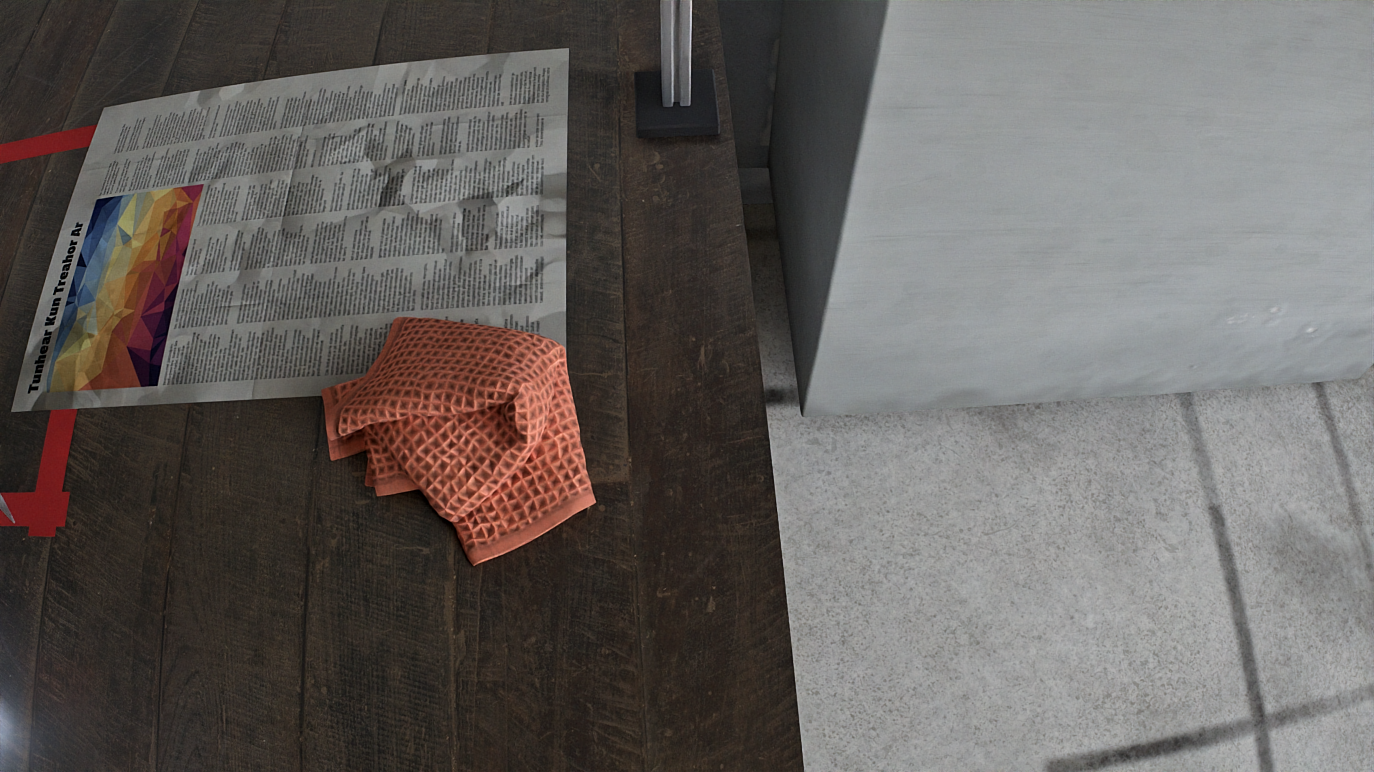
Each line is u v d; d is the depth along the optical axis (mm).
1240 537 1447
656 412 626
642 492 600
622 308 662
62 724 506
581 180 714
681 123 726
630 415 625
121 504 582
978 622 1385
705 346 649
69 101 764
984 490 1485
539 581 571
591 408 626
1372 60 838
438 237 687
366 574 569
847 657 1360
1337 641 1355
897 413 1546
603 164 721
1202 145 960
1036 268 1144
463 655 548
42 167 725
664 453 613
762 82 1483
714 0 813
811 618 1387
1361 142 952
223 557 569
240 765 507
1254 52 839
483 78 763
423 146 728
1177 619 1383
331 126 739
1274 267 1168
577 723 532
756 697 542
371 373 620
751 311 663
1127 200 1038
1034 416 1548
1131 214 1061
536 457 590
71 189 712
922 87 882
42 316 650
